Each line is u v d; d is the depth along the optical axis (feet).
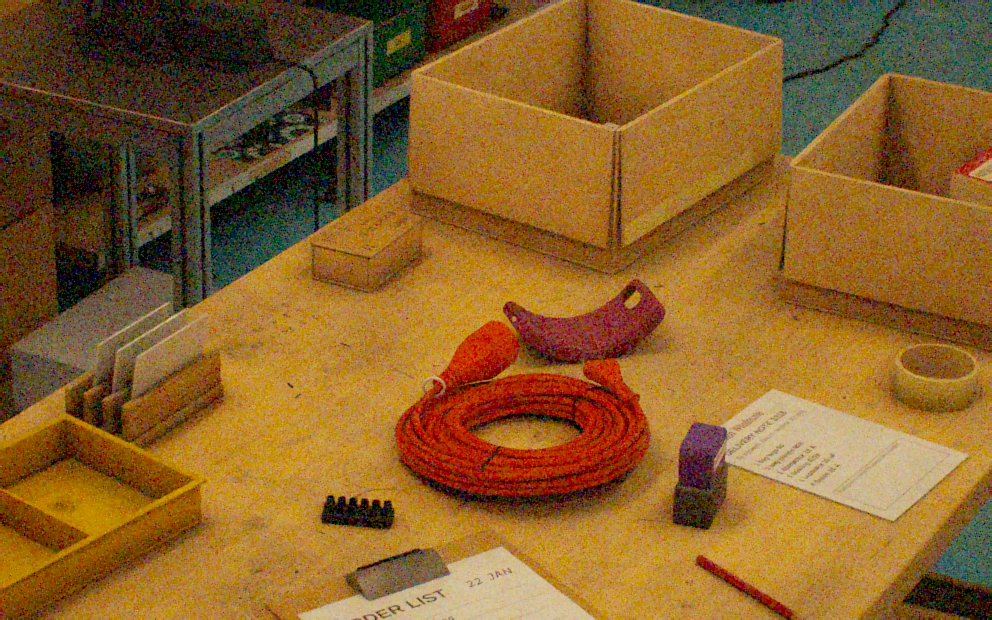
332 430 7.938
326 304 8.717
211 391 8.059
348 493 7.599
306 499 7.562
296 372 8.273
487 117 9.048
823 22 20.009
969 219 8.379
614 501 7.593
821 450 7.878
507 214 9.112
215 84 12.026
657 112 8.935
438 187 9.255
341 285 8.838
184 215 11.791
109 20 12.336
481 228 9.236
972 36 19.829
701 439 7.434
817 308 8.756
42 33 12.599
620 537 7.412
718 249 9.183
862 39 19.692
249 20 12.261
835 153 9.000
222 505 7.519
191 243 11.797
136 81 12.043
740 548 7.371
